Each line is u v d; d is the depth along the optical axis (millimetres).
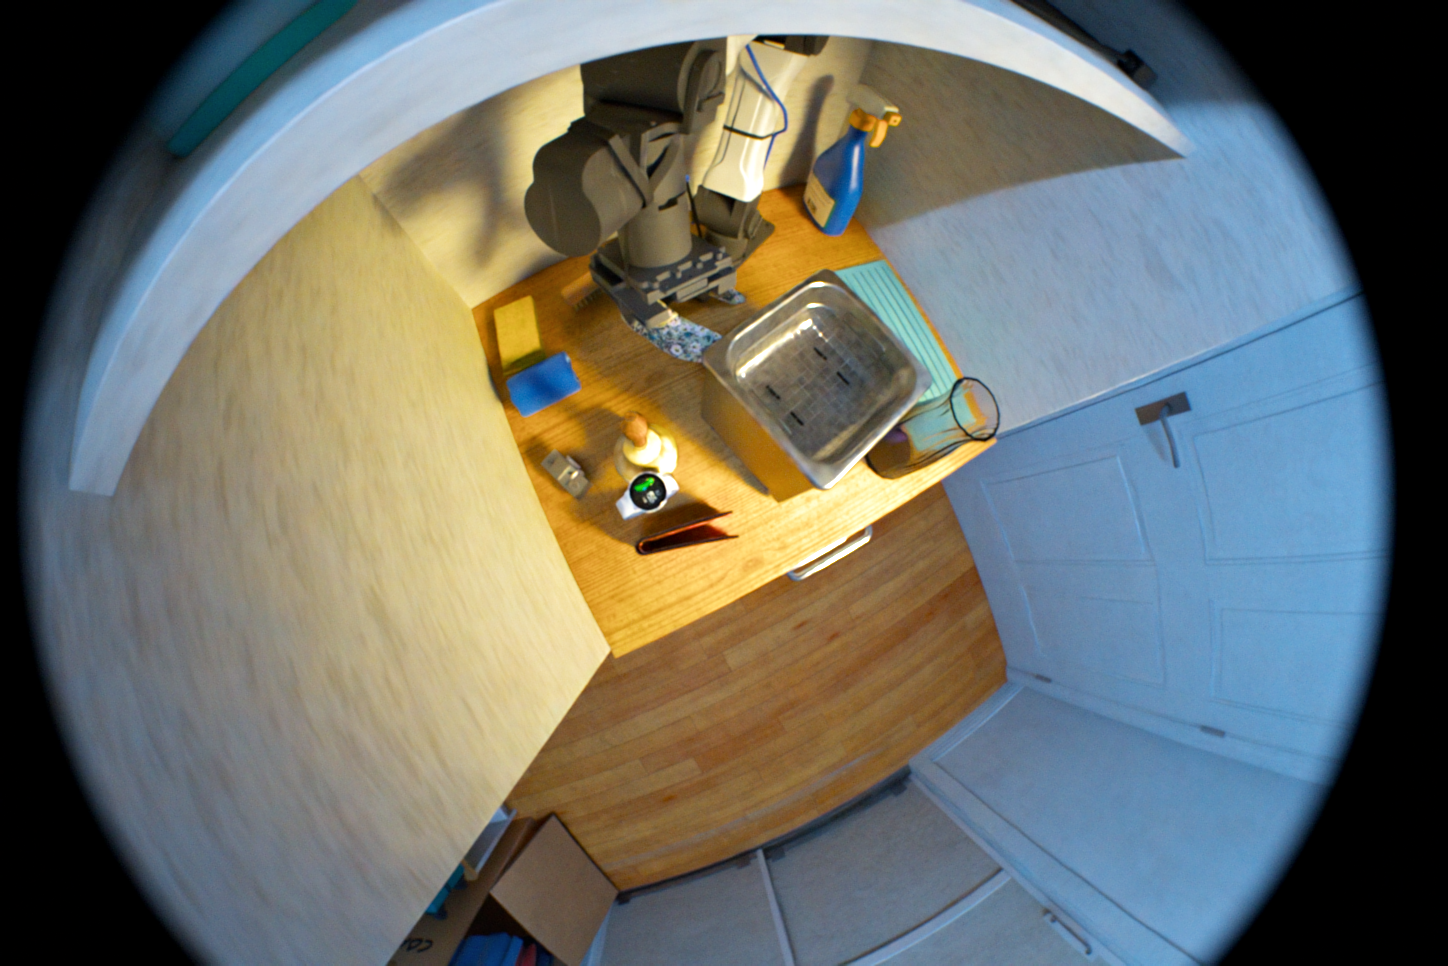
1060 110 172
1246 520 315
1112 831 466
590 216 180
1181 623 523
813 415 410
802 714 1362
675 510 517
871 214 546
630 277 278
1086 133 166
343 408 172
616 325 539
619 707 1335
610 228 194
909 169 415
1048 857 549
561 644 356
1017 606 1249
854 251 574
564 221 188
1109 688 817
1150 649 639
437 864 93
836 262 569
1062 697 1053
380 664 134
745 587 511
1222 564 390
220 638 59
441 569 223
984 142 284
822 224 553
